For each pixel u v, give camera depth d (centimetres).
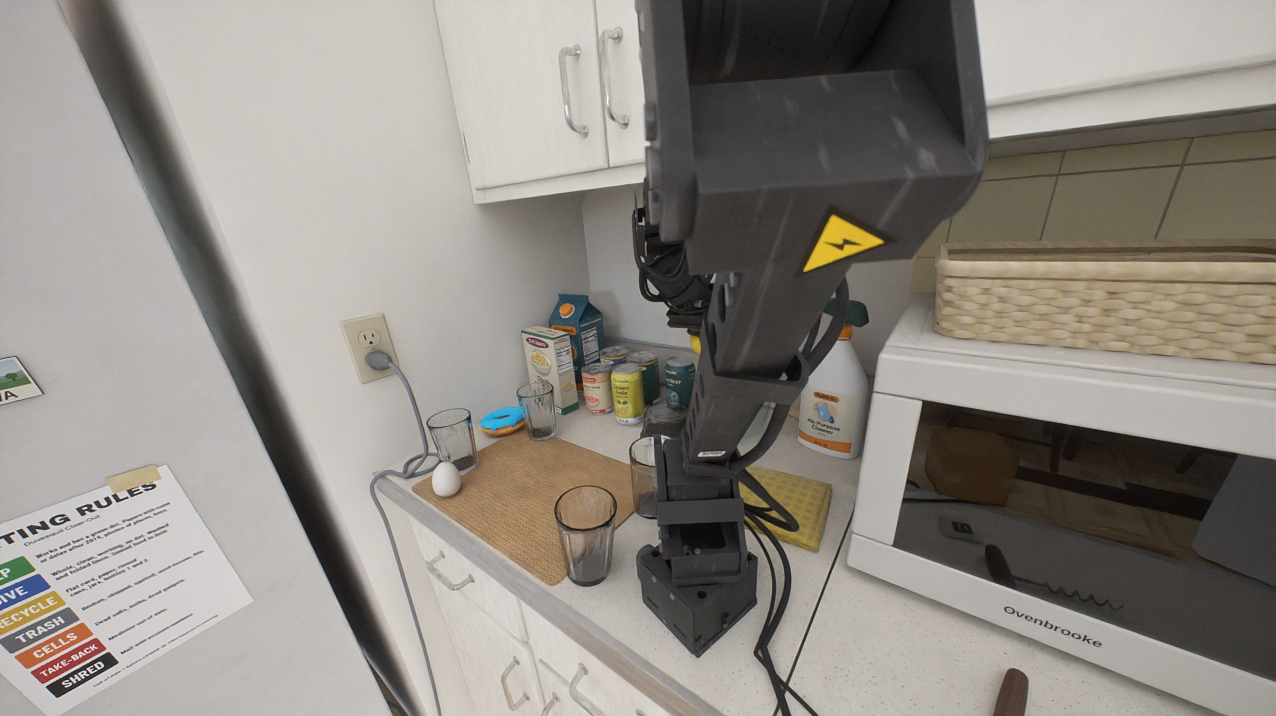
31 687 52.3
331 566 109.8
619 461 73.9
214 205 54.8
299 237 62.4
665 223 11.0
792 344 16.9
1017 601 38.4
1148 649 33.7
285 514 71.2
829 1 12.1
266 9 55.4
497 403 96.3
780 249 11.8
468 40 67.7
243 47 54.3
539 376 95.4
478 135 73.9
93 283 51.0
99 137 49.5
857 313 62.4
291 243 61.8
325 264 65.6
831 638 41.8
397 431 79.1
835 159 10.2
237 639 68.8
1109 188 52.5
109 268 51.8
